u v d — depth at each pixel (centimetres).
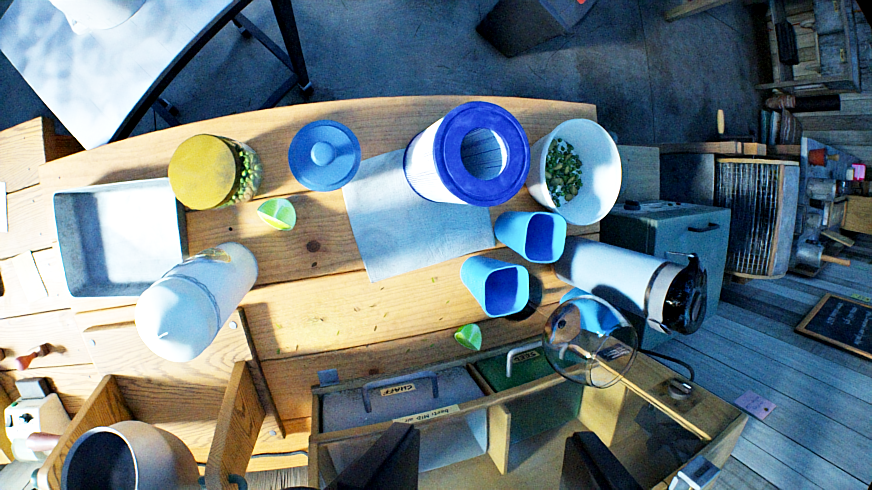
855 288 72.0
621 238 62.5
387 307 45.9
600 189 46.1
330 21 104.2
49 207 28.4
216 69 96.7
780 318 70.6
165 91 92.4
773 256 69.1
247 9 93.9
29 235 32.4
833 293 74.1
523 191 47.8
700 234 58.4
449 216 45.3
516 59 127.6
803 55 161.4
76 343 38.3
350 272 43.5
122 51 31.8
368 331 45.8
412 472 7.4
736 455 36.2
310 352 44.2
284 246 40.2
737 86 179.2
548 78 133.6
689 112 165.5
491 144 33.6
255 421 36.9
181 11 33.3
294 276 41.4
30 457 29.0
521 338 53.8
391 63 114.8
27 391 34.0
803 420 35.9
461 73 122.9
